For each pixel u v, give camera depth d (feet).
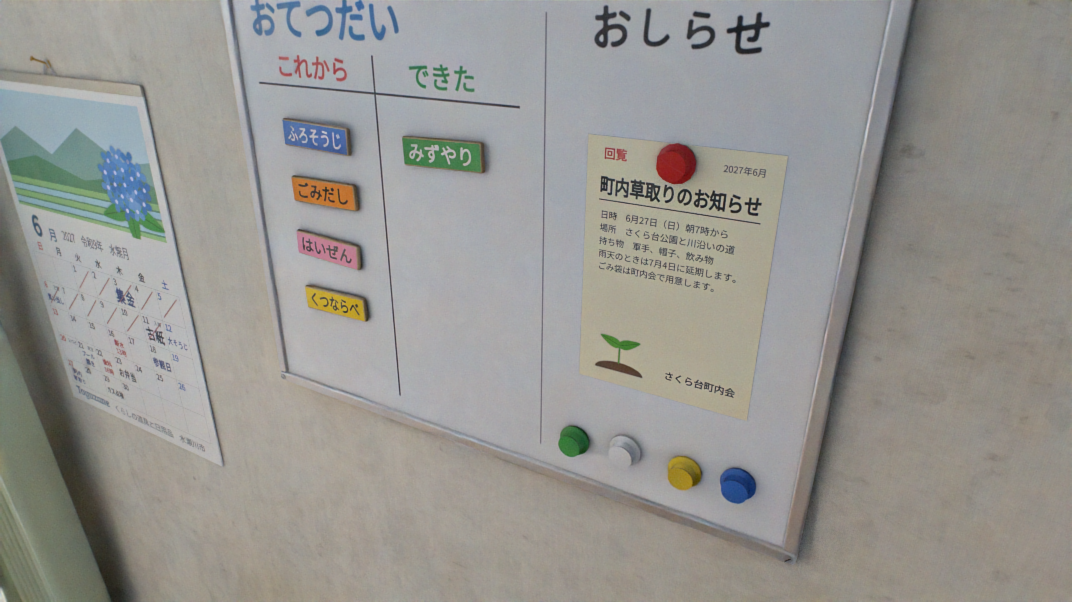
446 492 2.736
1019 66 1.380
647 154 1.801
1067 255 1.451
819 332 1.742
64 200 3.381
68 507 4.252
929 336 1.643
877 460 1.814
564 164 1.932
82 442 4.336
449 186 2.159
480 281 2.232
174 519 4.065
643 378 2.051
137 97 2.808
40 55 3.067
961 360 1.626
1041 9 1.332
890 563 1.899
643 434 2.125
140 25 2.660
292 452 3.184
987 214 1.497
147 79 2.754
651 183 1.823
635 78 1.747
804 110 1.579
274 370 3.025
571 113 1.867
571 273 2.048
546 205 2.008
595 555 2.450
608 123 1.825
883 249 1.626
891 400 1.741
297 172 2.475
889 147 1.545
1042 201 1.440
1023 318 1.532
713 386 1.944
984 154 1.461
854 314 1.711
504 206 2.083
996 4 1.364
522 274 2.139
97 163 3.122
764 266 1.751
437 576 2.964
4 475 4.005
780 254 1.722
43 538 4.230
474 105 2.010
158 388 3.576
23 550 4.481
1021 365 1.567
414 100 2.109
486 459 2.554
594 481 2.288
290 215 2.574
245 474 3.468
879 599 1.954
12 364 3.847
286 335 2.846
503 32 1.882
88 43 2.863
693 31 1.638
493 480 2.576
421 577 3.026
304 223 2.551
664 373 2.009
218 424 3.426
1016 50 1.373
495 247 2.154
